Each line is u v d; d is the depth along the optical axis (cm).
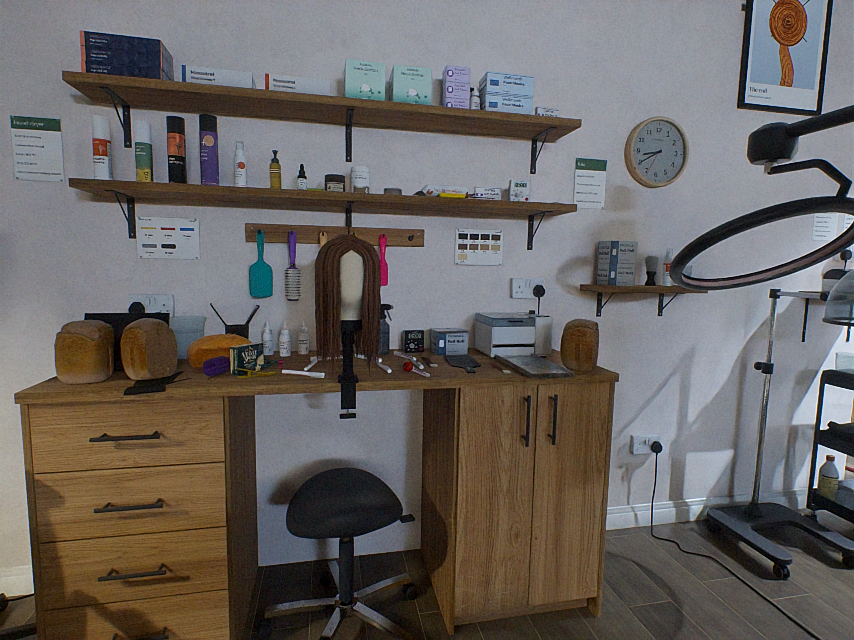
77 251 170.7
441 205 177.7
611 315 219.6
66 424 128.4
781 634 166.1
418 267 197.8
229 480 141.2
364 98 169.3
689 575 197.2
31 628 150.1
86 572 133.6
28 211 166.2
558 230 209.3
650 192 216.9
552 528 164.3
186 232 177.2
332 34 180.9
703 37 214.0
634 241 203.2
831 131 234.3
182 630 141.1
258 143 179.6
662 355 227.8
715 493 243.7
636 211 216.4
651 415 230.2
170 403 133.4
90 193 169.6
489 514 158.5
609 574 196.8
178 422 134.4
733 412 240.5
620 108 209.2
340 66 182.7
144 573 133.0
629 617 172.7
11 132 162.2
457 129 191.1
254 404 188.7
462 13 190.3
